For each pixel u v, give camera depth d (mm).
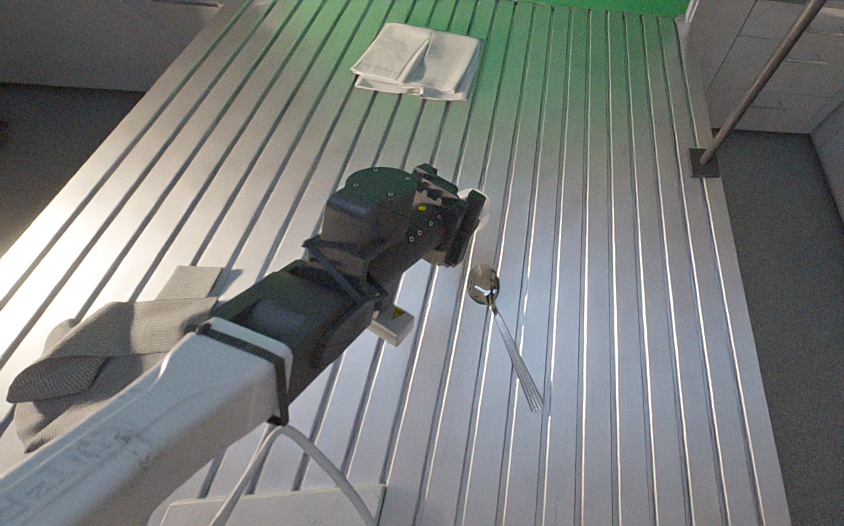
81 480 181
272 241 577
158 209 586
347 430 473
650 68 914
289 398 275
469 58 826
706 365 579
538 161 738
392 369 513
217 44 769
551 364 555
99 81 1440
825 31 1305
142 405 211
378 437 473
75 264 526
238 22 797
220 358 243
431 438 489
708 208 729
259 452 257
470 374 524
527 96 808
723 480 503
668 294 637
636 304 609
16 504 169
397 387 504
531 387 523
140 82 1452
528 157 727
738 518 484
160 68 1395
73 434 194
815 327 1487
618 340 576
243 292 285
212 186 608
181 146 635
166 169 611
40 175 1357
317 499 428
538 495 475
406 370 516
